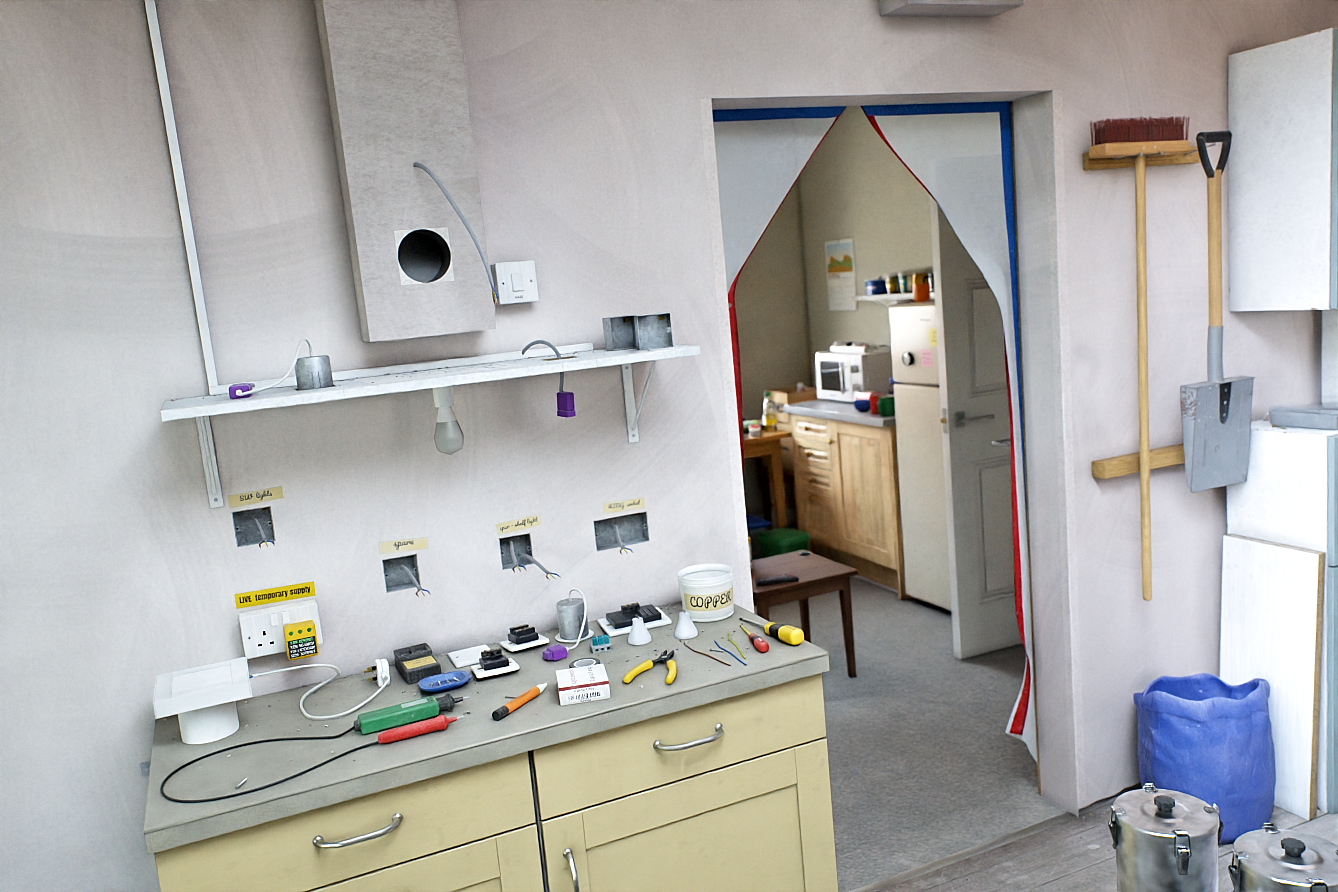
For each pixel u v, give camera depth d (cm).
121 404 199.1
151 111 196.0
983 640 441.9
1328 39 276.4
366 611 221.4
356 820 176.1
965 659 439.2
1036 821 311.0
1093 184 288.0
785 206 669.6
